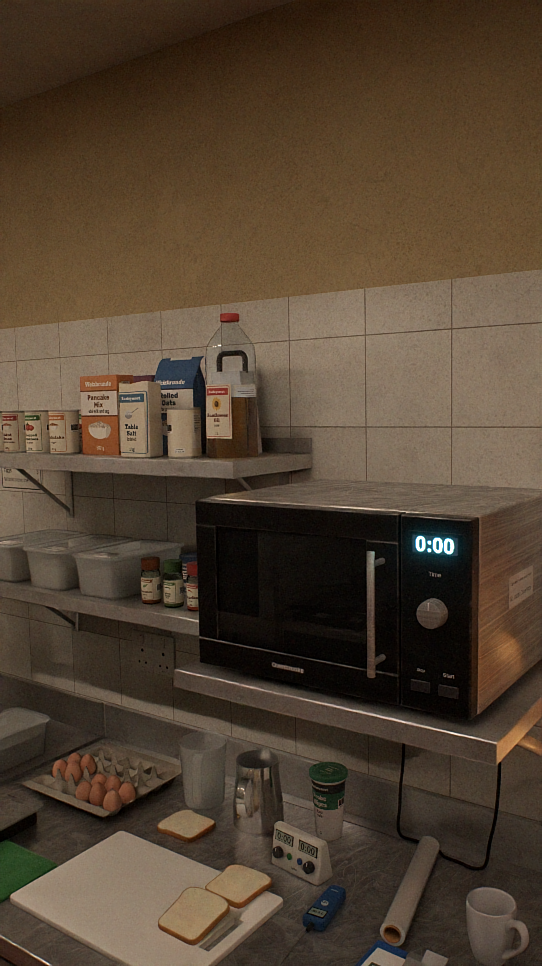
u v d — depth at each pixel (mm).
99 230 2185
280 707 1322
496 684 1234
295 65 1790
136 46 1990
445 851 1702
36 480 2242
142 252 2103
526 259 1539
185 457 1724
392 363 1720
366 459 1777
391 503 1298
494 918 1321
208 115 1940
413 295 1678
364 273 1740
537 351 1542
